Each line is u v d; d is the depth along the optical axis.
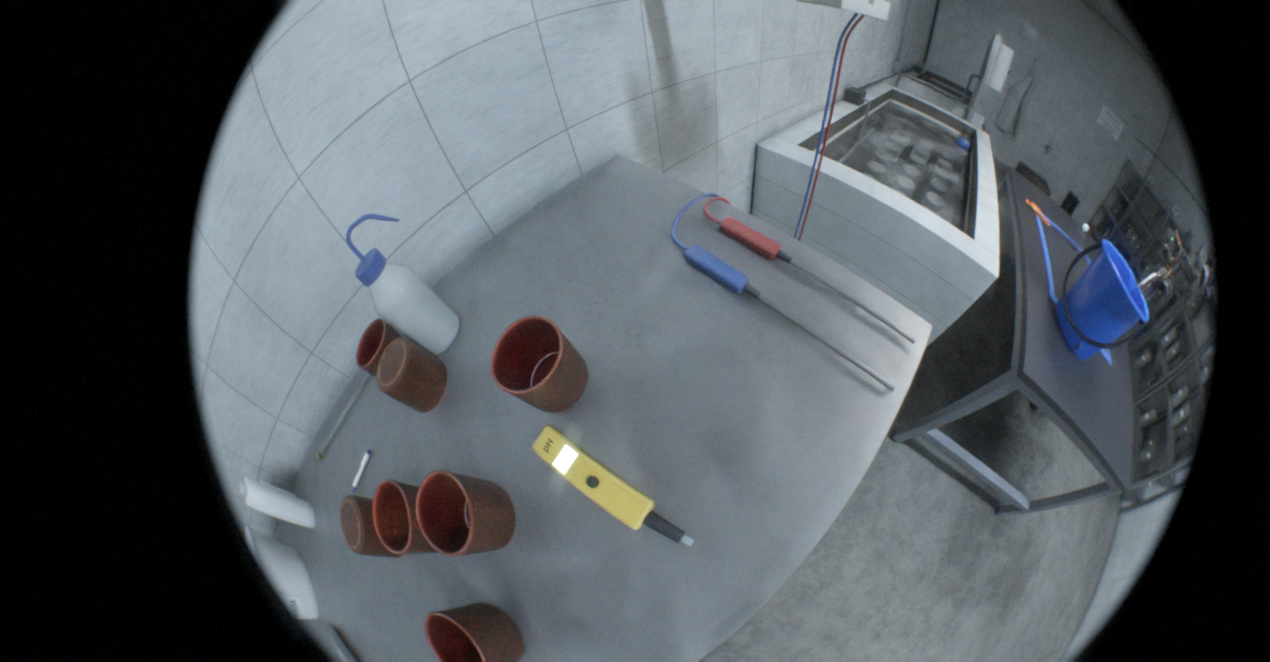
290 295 0.151
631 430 0.270
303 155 0.109
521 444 0.259
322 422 0.231
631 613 0.170
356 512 0.126
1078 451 0.713
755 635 0.641
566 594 0.176
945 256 0.677
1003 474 0.822
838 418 0.266
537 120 0.388
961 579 0.603
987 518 0.730
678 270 0.376
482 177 0.371
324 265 0.199
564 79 0.375
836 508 0.218
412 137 0.245
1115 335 0.272
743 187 1.011
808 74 0.879
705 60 0.552
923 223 0.683
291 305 0.156
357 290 0.264
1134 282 0.233
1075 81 0.897
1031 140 1.950
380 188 0.240
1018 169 2.267
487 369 0.306
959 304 0.721
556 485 0.238
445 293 0.378
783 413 0.273
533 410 0.280
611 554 0.203
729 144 0.810
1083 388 0.355
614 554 0.203
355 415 0.253
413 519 0.147
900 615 0.589
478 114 0.307
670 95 0.554
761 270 0.371
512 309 0.354
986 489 0.809
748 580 0.188
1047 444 0.821
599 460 0.253
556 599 0.172
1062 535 0.479
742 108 0.751
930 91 1.720
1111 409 0.285
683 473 0.246
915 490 0.888
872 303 0.337
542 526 0.213
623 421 0.275
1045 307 0.505
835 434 0.257
